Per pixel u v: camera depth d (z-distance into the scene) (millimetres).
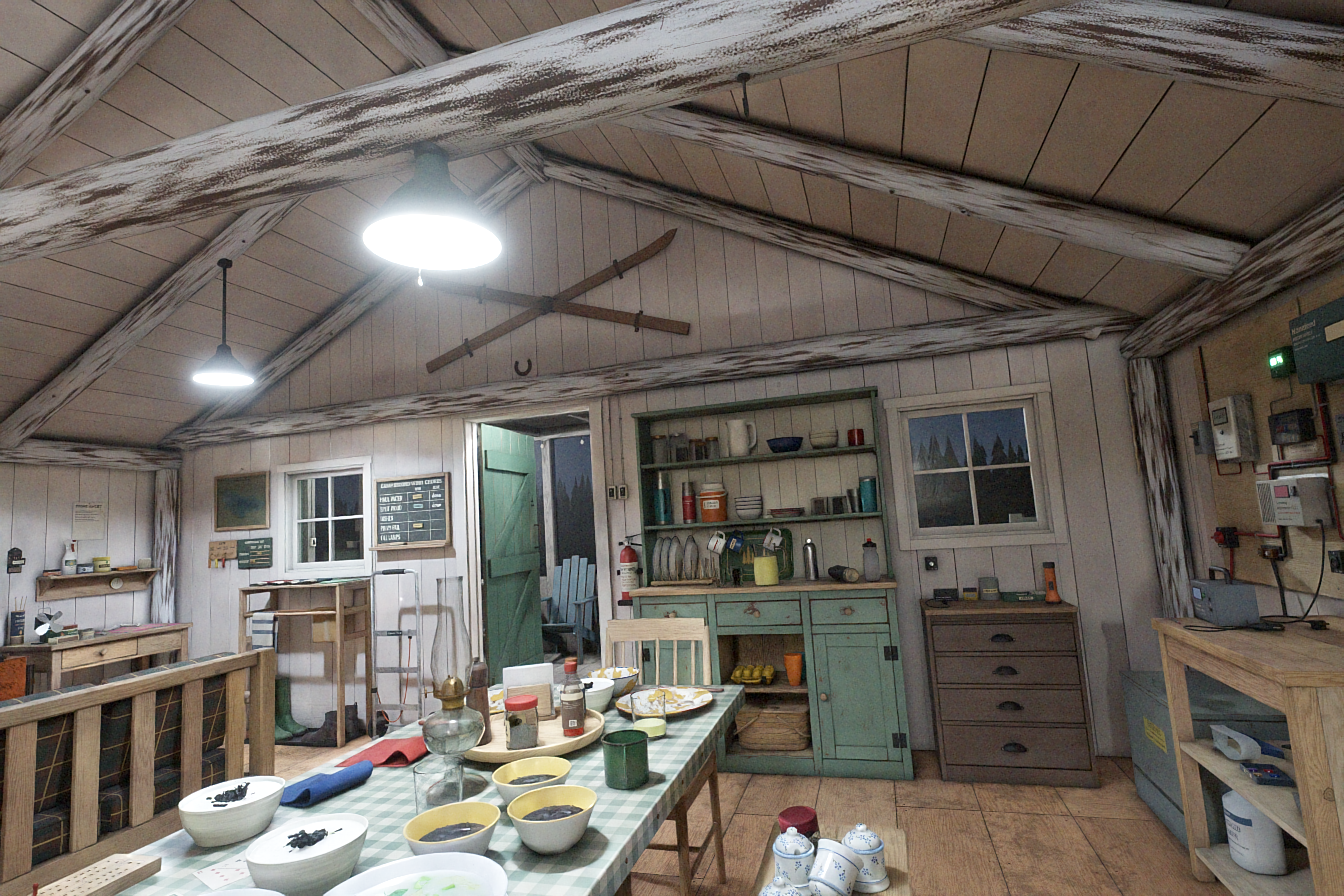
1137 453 3229
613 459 4029
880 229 3386
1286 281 2073
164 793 2473
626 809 1128
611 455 4028
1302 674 1519
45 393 3881
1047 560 3315
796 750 3280
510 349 4300
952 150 2446
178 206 1542
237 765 2711
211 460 4949
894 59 2086
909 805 2783
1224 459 2559
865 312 3675
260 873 886
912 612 3474
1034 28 1585
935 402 3518
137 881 987
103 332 3821
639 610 3474
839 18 1102
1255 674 1678
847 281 3717
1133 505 3231
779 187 3374
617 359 4077
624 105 1264
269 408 4834
